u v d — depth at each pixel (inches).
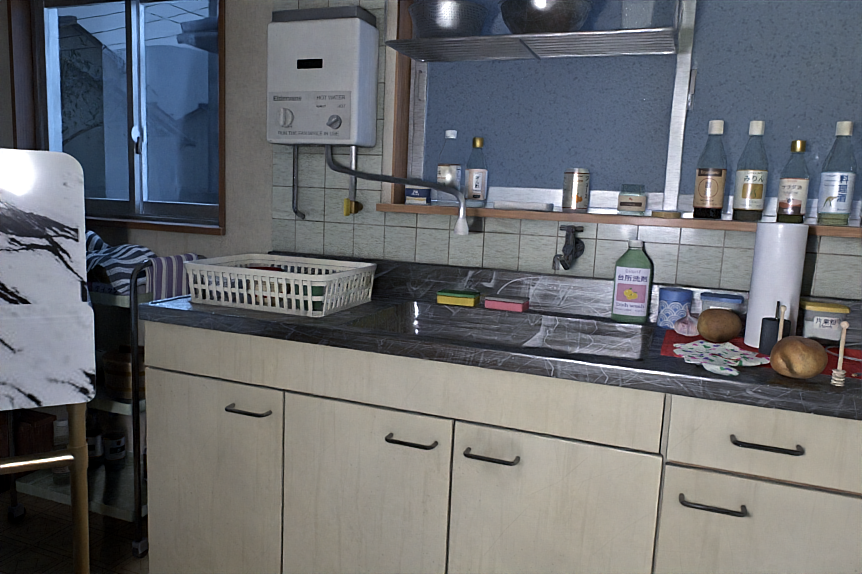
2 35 94.82
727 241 63.08
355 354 55.41
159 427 64.28
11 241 47.18
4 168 46.35
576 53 62.81
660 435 47.07
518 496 51.46
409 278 74.56
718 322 55.16
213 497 62.81
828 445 43.15
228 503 62.23
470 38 58.51
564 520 50.34
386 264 75.41
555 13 56.96
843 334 44.33
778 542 44.96
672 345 54.87
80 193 48.77
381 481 55.84
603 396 48.22
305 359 57.29
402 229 75.28
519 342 67.67
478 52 64.03
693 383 45.16
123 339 93.17
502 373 50.86
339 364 56.09
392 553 56.28
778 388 43.28
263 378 59.15
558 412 49.60
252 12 79.39
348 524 57.57
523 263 70.60
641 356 63.30
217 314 59.37
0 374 48.05
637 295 63.53
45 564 74.71
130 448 95.14
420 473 54.39
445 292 70.39
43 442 96.21
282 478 59.71
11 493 82.55
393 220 75.55
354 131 70.54
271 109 73.65
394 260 76.10
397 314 69.12
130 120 92.16
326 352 56.43
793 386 44.04
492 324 68.61
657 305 65.13
